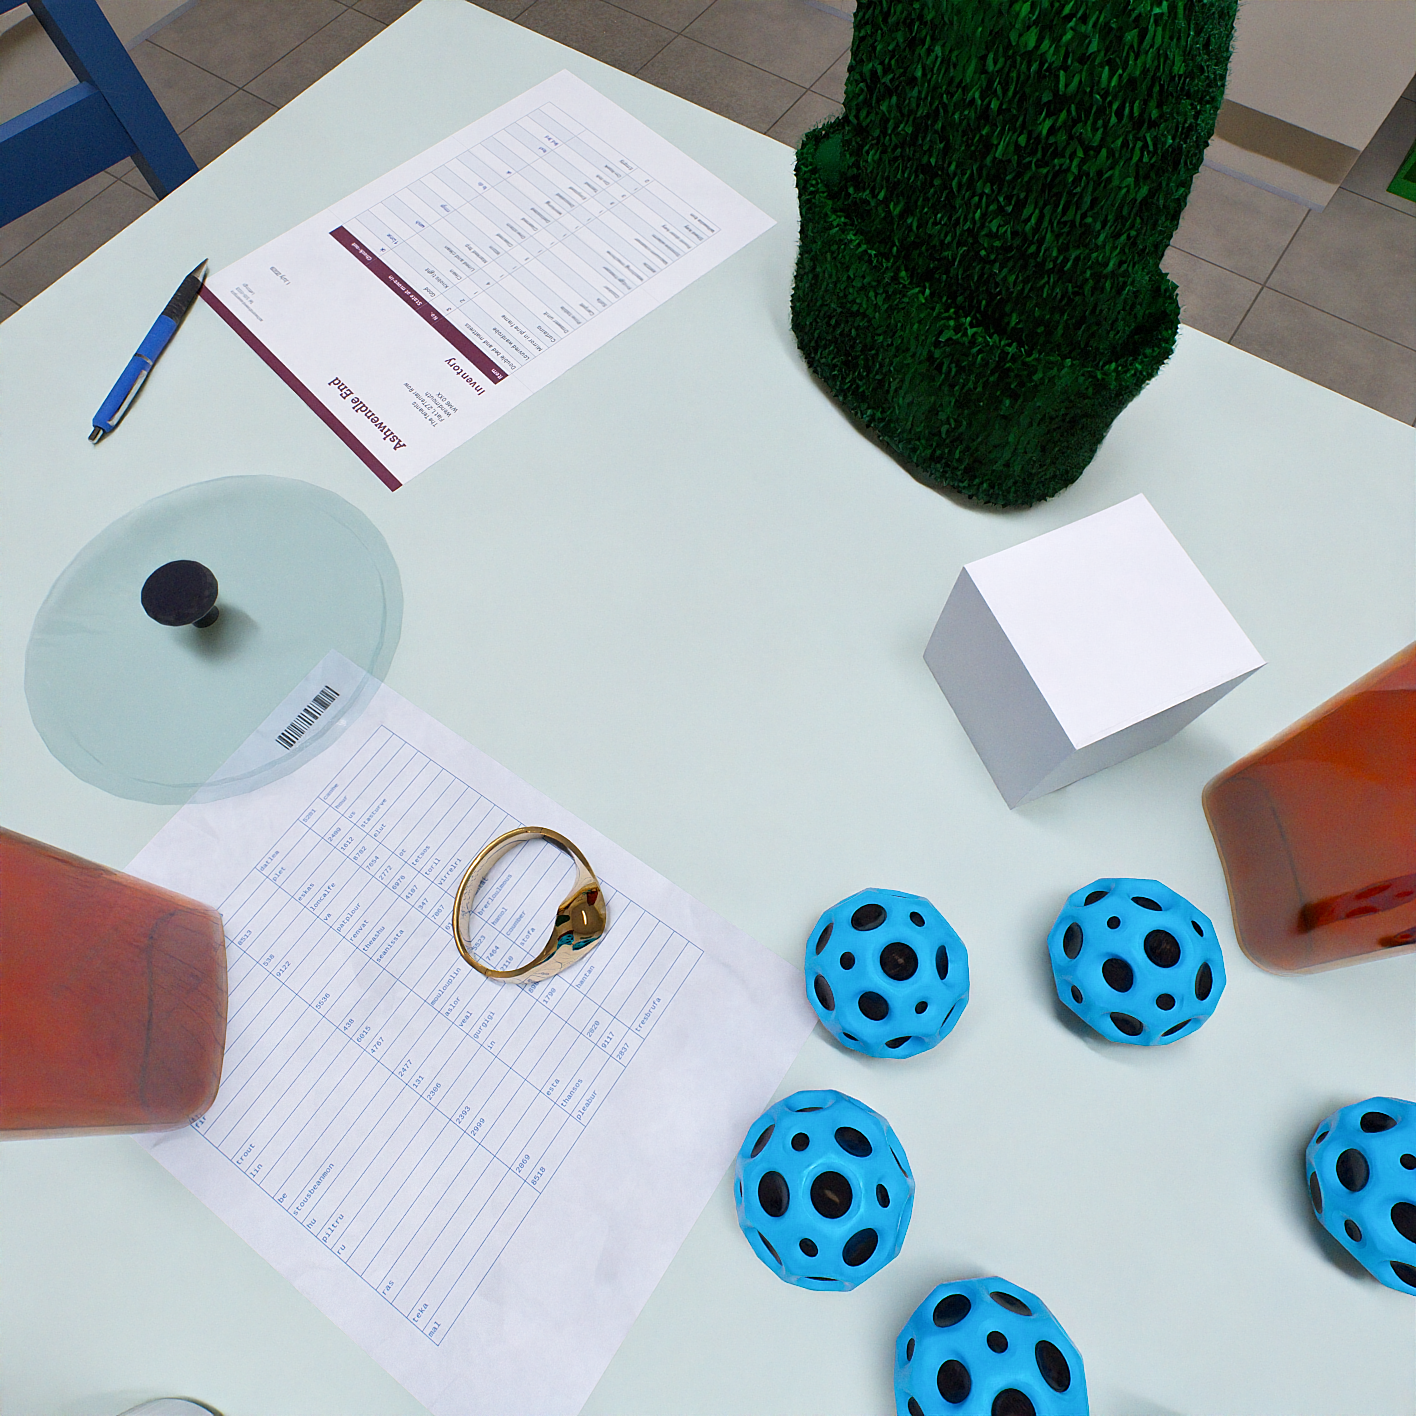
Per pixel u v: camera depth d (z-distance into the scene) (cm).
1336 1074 38.5
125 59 70.8
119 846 42.6
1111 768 43.8
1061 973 36.5
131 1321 35.3
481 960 40.5
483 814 43.1
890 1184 32.2
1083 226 35.1
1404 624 46.8
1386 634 46.6
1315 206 163.4
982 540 48.9
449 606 47.5
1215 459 50.9
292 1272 35.8
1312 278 157.5
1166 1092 38.2
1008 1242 36.1
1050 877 41.8
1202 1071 38.5
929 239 40.7
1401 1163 32.3
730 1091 38.3
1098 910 36.0
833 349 49.2
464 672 46.0
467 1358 34.7
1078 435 43.8
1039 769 38.4
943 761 44.0
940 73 34.7
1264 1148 37.4
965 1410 29.1
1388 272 157.9
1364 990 39.8
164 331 54.0
